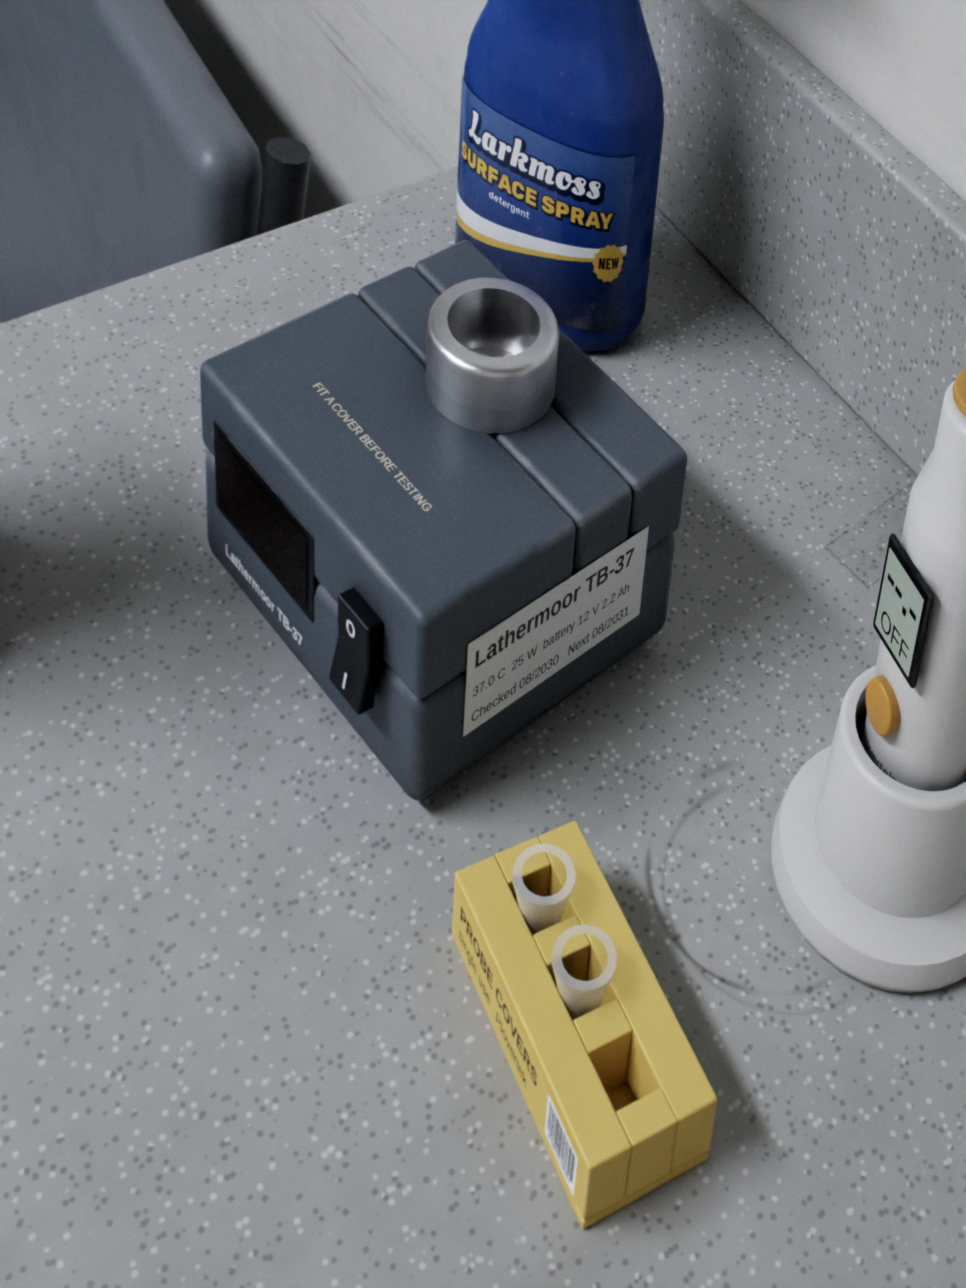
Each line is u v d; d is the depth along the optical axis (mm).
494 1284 469
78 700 568
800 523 688
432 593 530
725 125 757
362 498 551
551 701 591
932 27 679
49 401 655
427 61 966
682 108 777
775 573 667
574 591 575
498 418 580
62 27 1022
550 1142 492
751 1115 516
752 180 752
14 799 540
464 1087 505
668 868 568
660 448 593
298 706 583
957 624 512
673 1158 493
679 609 645
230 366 580
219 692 581
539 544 553
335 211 764
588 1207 479
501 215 711
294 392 577
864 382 728
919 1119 525
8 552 604
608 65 677
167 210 930
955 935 556
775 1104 519
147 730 566
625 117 684
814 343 746
